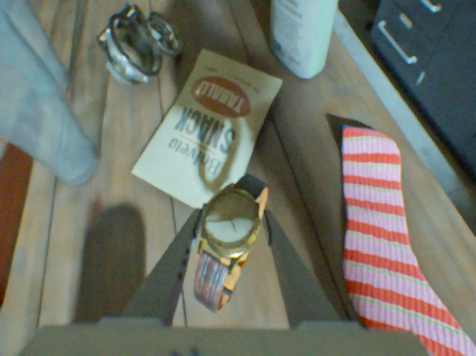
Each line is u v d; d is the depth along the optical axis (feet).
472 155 4.191
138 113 1.319
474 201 4.336
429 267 0.865
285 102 1.259
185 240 0.432
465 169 4.582
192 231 0.471
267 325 0.832
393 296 0.823
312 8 1.050
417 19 4.642
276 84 1.227
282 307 0.852
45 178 1.186
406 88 5.493
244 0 1.695
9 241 1.056
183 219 1.029
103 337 0.188
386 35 5.273
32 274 0.983
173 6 1.743
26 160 1.246
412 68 4.979
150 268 0.952
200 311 0.870
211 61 1.284
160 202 1.073
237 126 1.081
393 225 0.925
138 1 1.815
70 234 1.045
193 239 0.482
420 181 1.007
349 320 0.823
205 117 1.085
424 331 0.769
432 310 0.795
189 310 0.874
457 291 0.826
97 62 1.543
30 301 0.937
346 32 6.616
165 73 1.440
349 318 0.823
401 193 0.984
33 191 1.159
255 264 0.923
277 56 1.363
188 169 1.042
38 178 1.189
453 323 0.775
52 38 1.705
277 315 0.843
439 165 4.694
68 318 0.899
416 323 0.782
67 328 0.194
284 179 1.068
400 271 0.855
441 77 4.428
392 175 1.006
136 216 1.054
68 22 1.776
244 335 0.194
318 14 1.061
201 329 0.197
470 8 3.750
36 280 0.971
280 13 1.193
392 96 5.524
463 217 4.233
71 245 1.023
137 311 0.279
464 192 4.422
